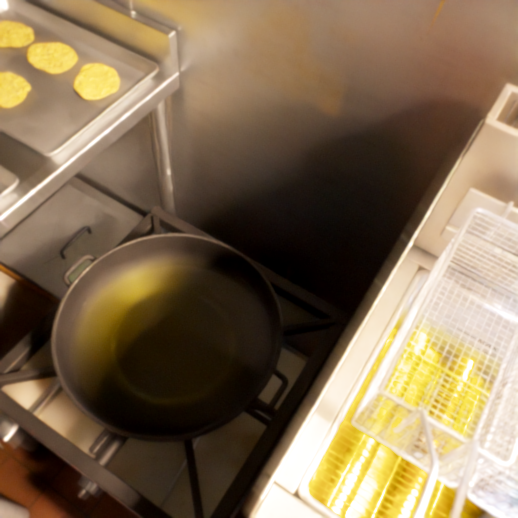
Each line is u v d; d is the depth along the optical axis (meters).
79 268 1.563
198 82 1.108
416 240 0.893
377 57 0.831
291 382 1.354
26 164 0.937
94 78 1.069
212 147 1.249
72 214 1.671
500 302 0.785
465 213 0.745
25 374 1.007
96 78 1.070
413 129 0.893
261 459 0.966
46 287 1.519
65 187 1.729
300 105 0.995
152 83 1.086
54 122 1.000
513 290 0.852
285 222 1.309
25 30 1.135
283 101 1.012
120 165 1.572
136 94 1.063
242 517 1.453
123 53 1.103
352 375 0.764
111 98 1.049
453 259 0.877
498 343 0.903
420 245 0.897
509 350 0.738
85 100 1.040
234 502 0.923
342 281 1.362
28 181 0.916
